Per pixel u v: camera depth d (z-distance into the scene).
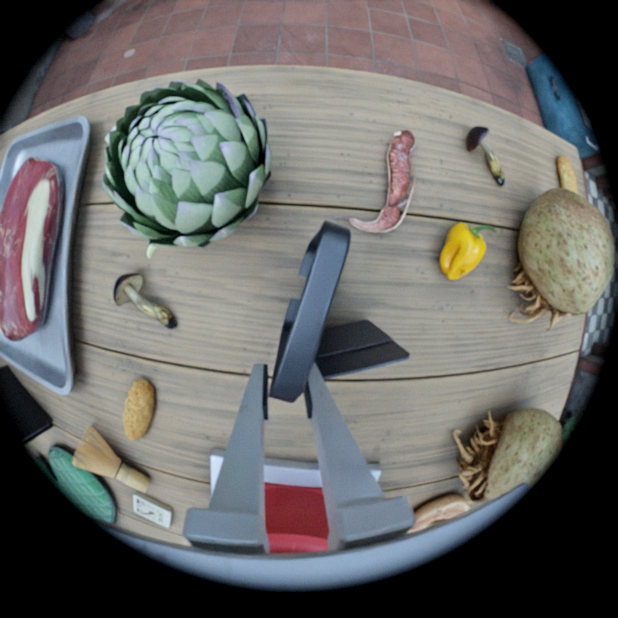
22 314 0.226
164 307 0.259
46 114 0.265
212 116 0.128
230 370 0.258
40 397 0.262
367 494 0.061
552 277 0.174
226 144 0.136
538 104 0.974
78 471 0.235
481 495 0.176
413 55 1.002
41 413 0.250
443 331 0.254
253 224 0.258
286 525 0.176
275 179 0.258
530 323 0.252
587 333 0.974
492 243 0.254
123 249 0.260
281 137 0.258
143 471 0.259
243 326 0.258
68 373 0.231
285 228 0.257
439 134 0.255
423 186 0.256
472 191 0.255
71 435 0.261
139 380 0.248
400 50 1.003
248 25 1.016
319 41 1.010
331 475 0.070
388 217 0.245
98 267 0.261
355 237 0.256
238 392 0.257
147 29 1.026
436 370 0.254
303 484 0.239
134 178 0.135
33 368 0.241
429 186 0.255
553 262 0.171
